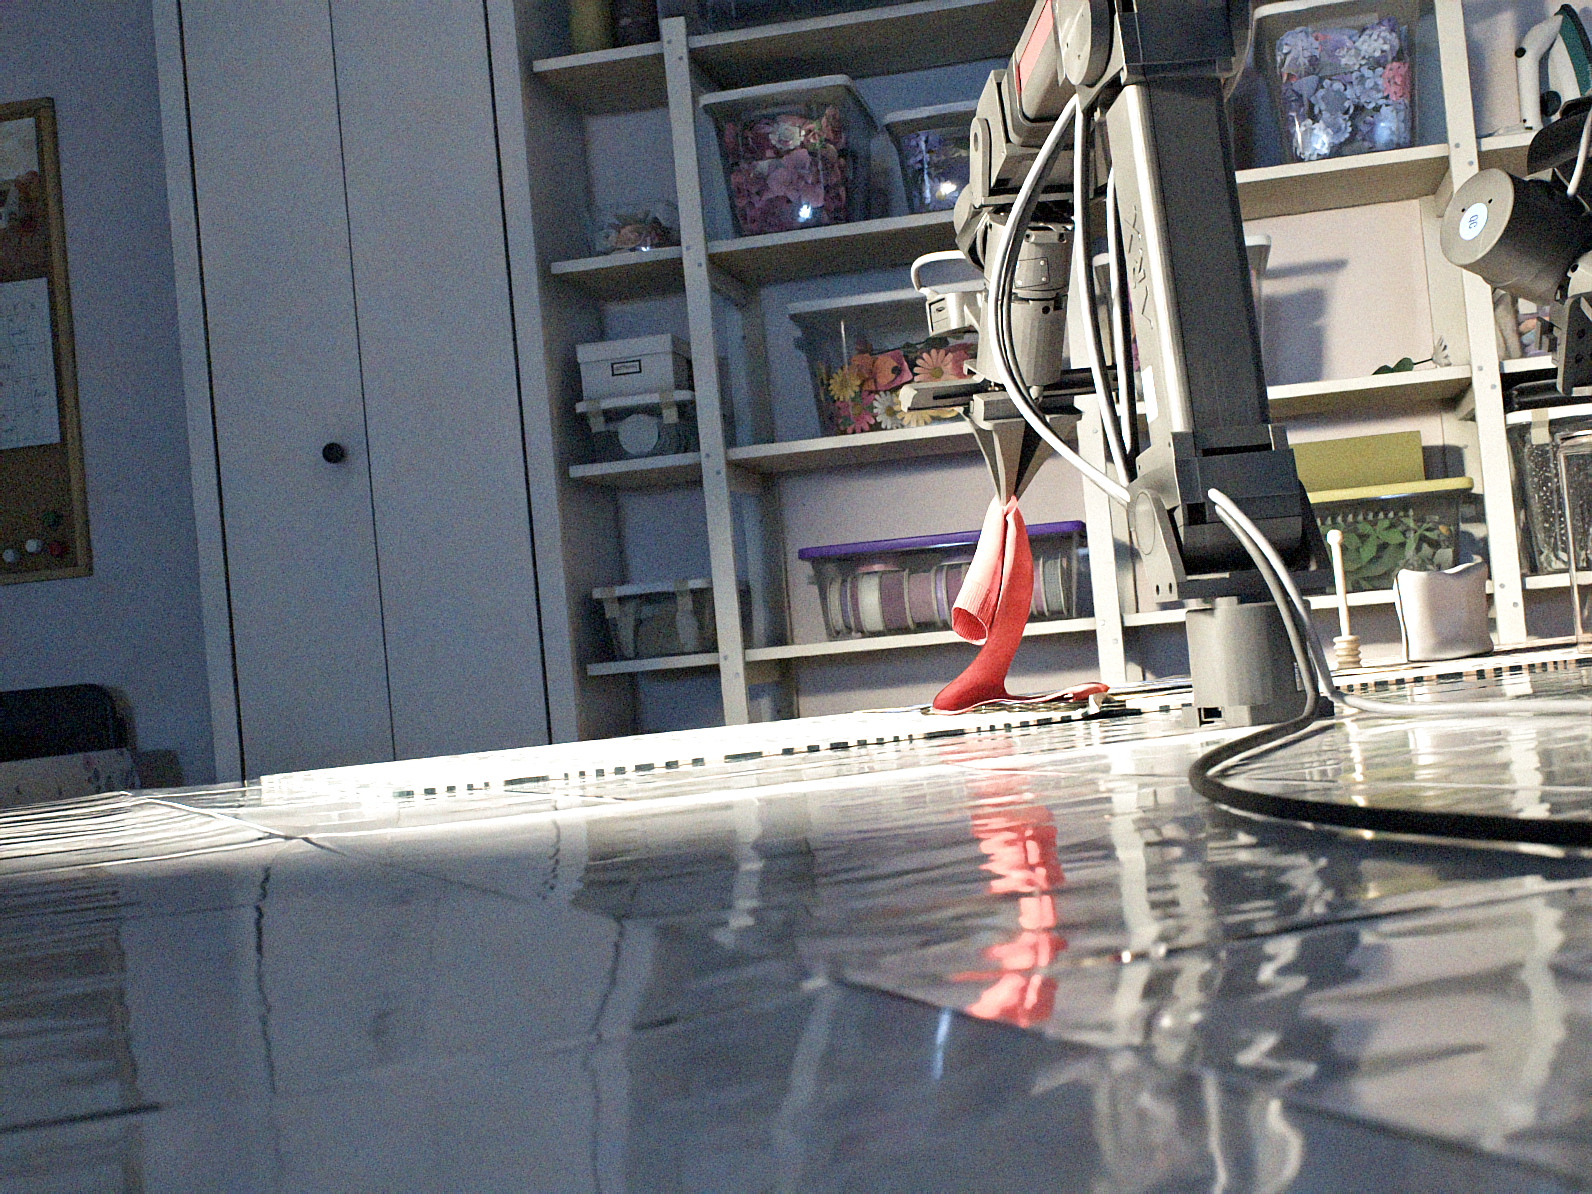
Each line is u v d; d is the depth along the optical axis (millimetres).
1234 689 986
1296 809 524
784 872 536
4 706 3751
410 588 3320
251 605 3375
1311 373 3367
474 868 617
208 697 3756
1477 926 348
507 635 3286
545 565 3272
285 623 3363
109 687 3796
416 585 3318
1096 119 1090
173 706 3770
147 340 3786
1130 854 504
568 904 496
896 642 3178
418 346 3321
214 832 906
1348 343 3356
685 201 3232
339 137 3351
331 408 3350
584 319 3514
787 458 3299
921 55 3411
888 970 351
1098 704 1241
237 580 3381
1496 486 2984
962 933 396
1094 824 588
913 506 3498
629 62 3299
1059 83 1108
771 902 473
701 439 3223
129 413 3792
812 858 565
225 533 3386
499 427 3292
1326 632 3359
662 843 657
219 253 3392
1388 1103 225
